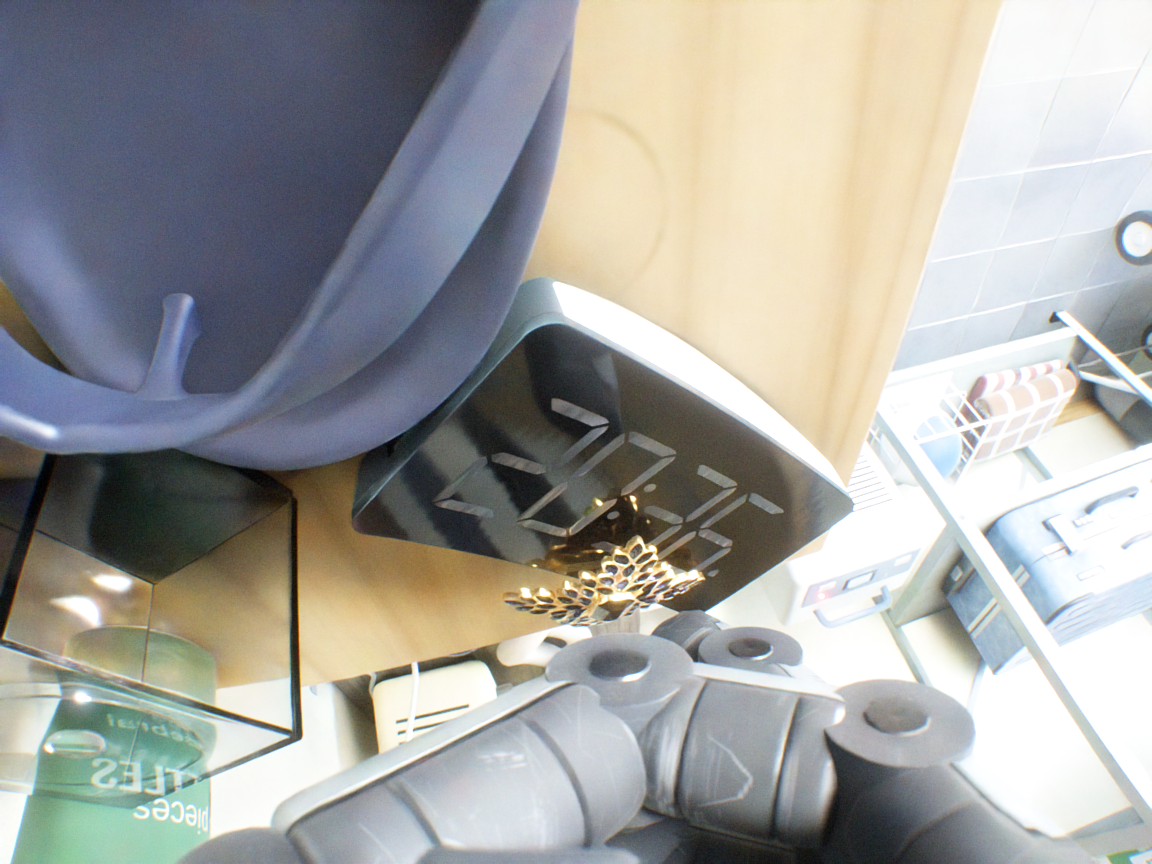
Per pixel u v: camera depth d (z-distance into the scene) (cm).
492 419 15.4
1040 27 100.3
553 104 10.0
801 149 15.8
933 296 145.8
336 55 9.1
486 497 17.9
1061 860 5.6
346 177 10.5
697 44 13.3
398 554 24.2
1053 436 192.6
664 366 16.6
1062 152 122.0
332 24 8.7
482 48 5.7
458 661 83.3
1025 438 164.6
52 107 8.4
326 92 9.4
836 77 14.5
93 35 7.9
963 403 164.1
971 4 13.6
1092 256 148.6
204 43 8.4
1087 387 196.0
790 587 123.0
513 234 11.6
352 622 27.0
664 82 13.8
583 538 21.0
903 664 152.9
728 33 13.2
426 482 16.5
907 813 6.8
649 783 9.0
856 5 13.2
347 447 14.4
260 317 12.1
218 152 9.6
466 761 8.0
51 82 8.2
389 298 8.1
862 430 25.6
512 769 8.0
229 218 10.5
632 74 13.5
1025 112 112.9
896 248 19.0
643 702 9.2
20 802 27.4
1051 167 124.5
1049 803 126.6
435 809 7.3
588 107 13.9
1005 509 124.0
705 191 16.2
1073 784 128.2
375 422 14.2
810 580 119.7
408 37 9.1
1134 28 104.1
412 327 13.1
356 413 14.2
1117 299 165.0
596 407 16.3
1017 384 158.0
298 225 10.9
